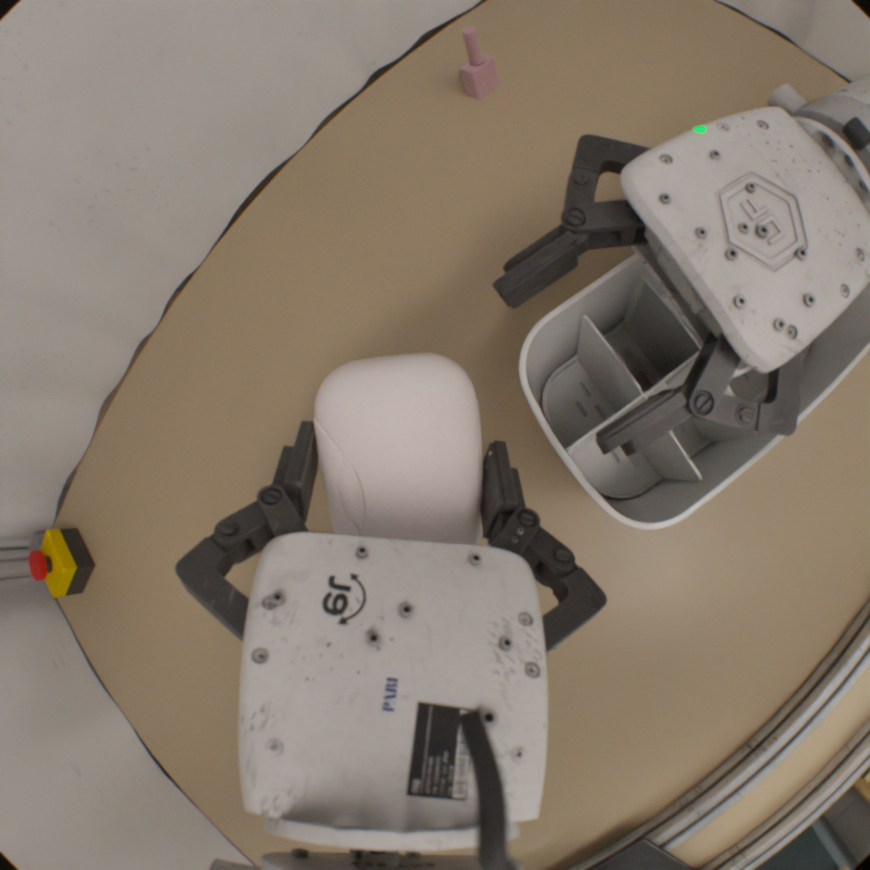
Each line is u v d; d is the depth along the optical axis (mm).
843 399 275
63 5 133
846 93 98
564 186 354
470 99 388
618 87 348
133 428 456
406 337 377
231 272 437
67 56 174
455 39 404
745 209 126
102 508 463
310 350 399
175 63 255
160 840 312
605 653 311
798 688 259
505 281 172
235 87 316
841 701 241
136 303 419
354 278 396
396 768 92
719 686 281
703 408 153
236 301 430
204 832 367
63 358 377
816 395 193
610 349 240
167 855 299
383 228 394
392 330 381
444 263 375
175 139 322
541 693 117
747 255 129
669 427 163
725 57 318
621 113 346
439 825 82
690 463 223
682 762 279
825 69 278
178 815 365
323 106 418
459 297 368
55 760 295
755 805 248
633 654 305
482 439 352
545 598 328
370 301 389
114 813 303
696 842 257
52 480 469
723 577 293
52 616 460
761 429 151
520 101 374
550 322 236
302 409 395
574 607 158
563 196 354
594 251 343
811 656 260
